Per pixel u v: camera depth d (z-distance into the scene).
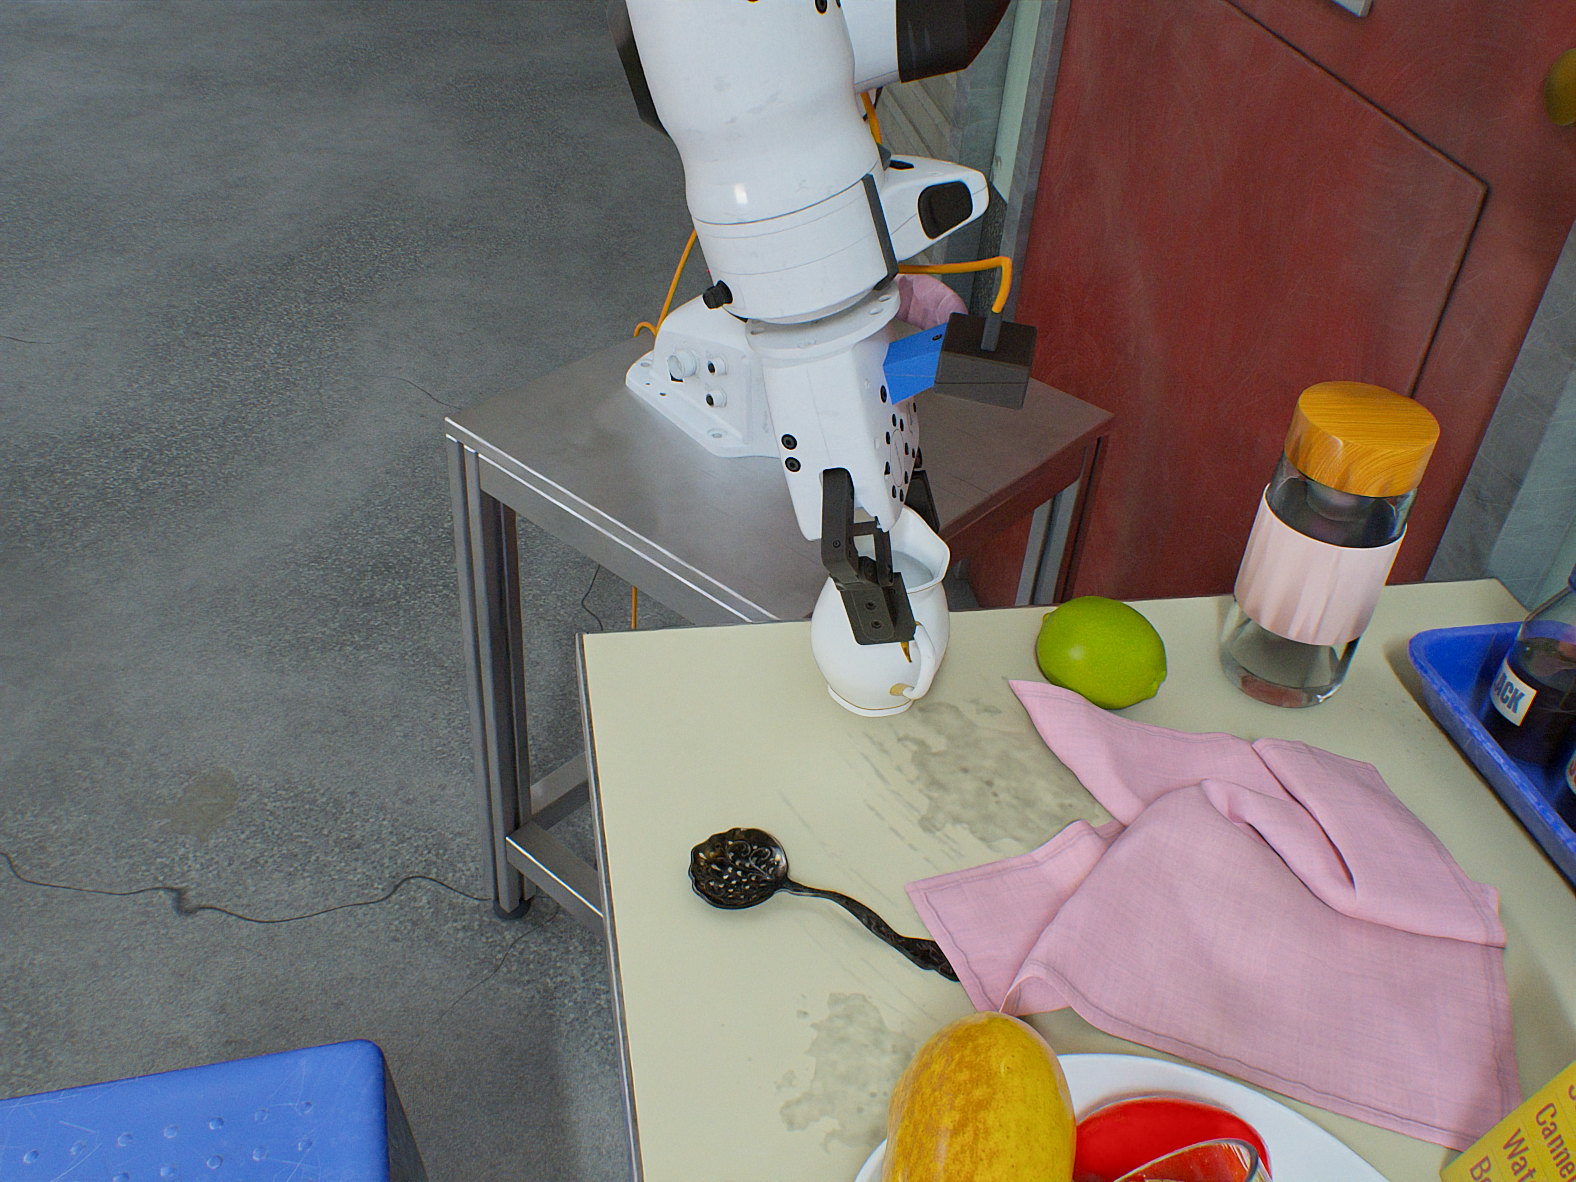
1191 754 0.785
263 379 2.461
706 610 1.083
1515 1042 0.652
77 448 2.258
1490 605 0.920
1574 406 0.881
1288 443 0.757
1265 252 1.228
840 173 0.611
